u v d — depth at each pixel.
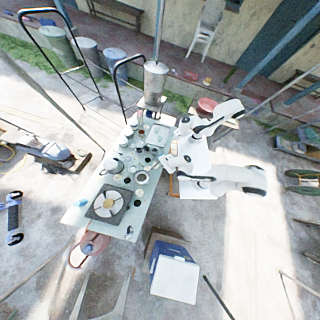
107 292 1.122
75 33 2.268
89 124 1.945
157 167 1.040
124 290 0.994
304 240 1.723
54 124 1.819
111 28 2.850
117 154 1.036
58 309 1.023
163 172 1.800
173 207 1.592
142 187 0.946
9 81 2.042
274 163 2.335
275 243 1.626
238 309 1.242
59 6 1.927
